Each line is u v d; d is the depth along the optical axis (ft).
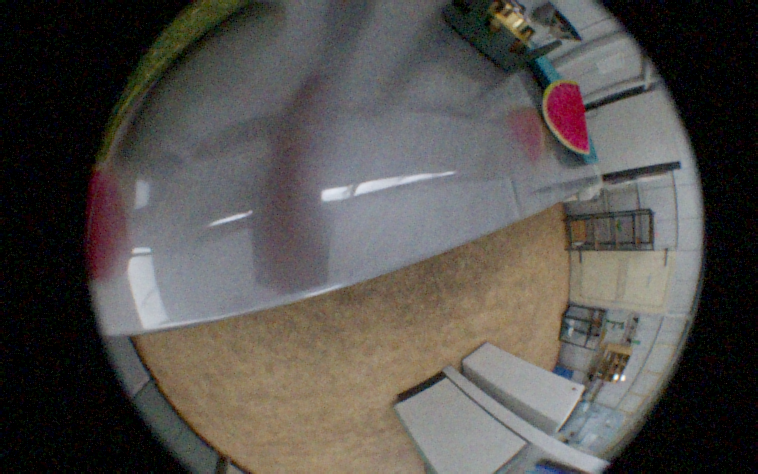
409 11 0.213
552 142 0.395
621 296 4.040
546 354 6.555
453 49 0.246
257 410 2.048
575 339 6.891
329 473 2.290
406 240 0.190
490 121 0.258
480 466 1.053
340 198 0.165
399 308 3.352
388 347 3.245
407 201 0.191
